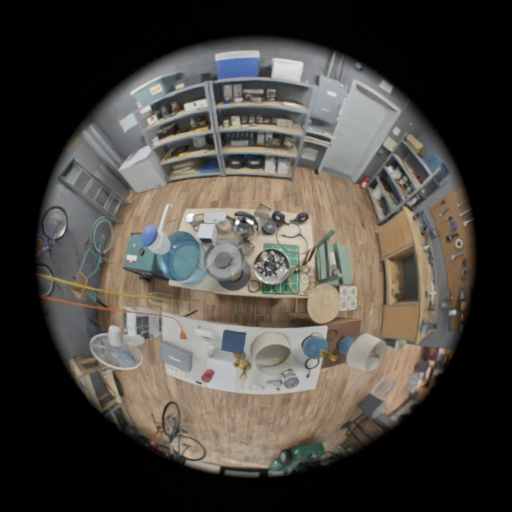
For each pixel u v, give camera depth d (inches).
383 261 70.15
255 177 84.12
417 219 41.09
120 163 56.65
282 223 36.84
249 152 64.50
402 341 41.91
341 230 74.93
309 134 59.87
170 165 79.86
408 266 54.98
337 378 49.81
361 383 45.67
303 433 33.19
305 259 32.02
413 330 28.53
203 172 80.70
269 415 42.64
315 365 30.35
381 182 66.26
